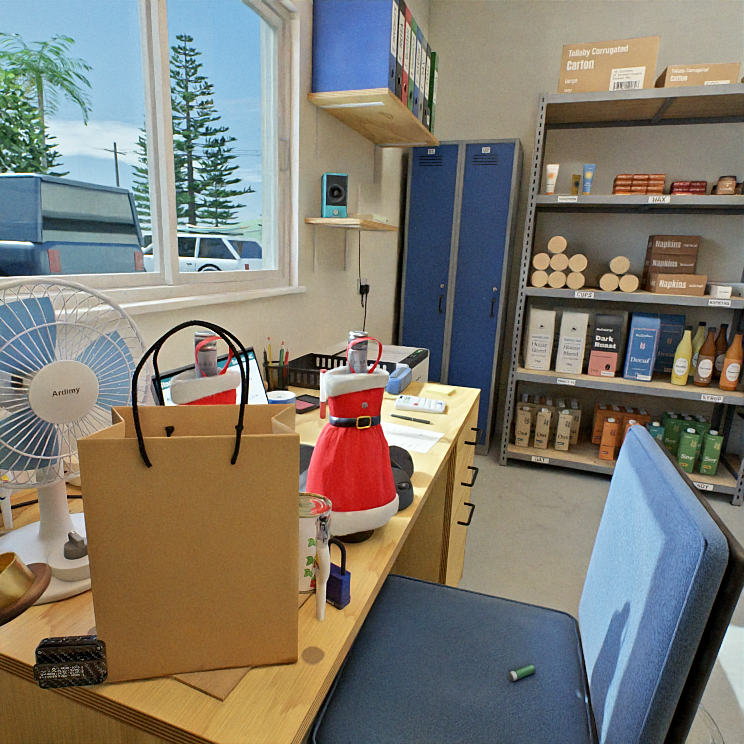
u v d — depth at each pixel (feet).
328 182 5.928
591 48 8.064
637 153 9.378
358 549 2.523
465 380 9.809
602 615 2.711
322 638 1.935
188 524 1.597
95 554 1.565
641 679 2.054
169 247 4.198
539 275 8.826
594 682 2.622
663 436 9.647
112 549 1.570
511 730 2.561
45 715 1.795
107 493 1.530
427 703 2.679
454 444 4.170
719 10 8.555
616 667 2.349
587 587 3.188
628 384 8.548
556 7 9.332
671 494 2.199
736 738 4.240
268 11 5.126
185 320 4.254
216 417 1.865
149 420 1.823
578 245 10.035
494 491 8.532
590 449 9.718
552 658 3.031
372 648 3.046
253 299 5.207
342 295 7.474
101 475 1.515
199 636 1.704
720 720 4.402
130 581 1.606
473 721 2.589
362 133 7.351
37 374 1.906
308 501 2.259
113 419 1.777
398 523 2.781
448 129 10.405
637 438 2.846
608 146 9.511
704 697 4.630
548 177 8.693
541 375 8.994
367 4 5.412
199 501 1.587
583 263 8.551
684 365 8.531
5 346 1.820
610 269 8.603
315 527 2.122
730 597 1.843
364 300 8.409
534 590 6.027
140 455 1.523
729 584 1.841
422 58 6.631
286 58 5.481
